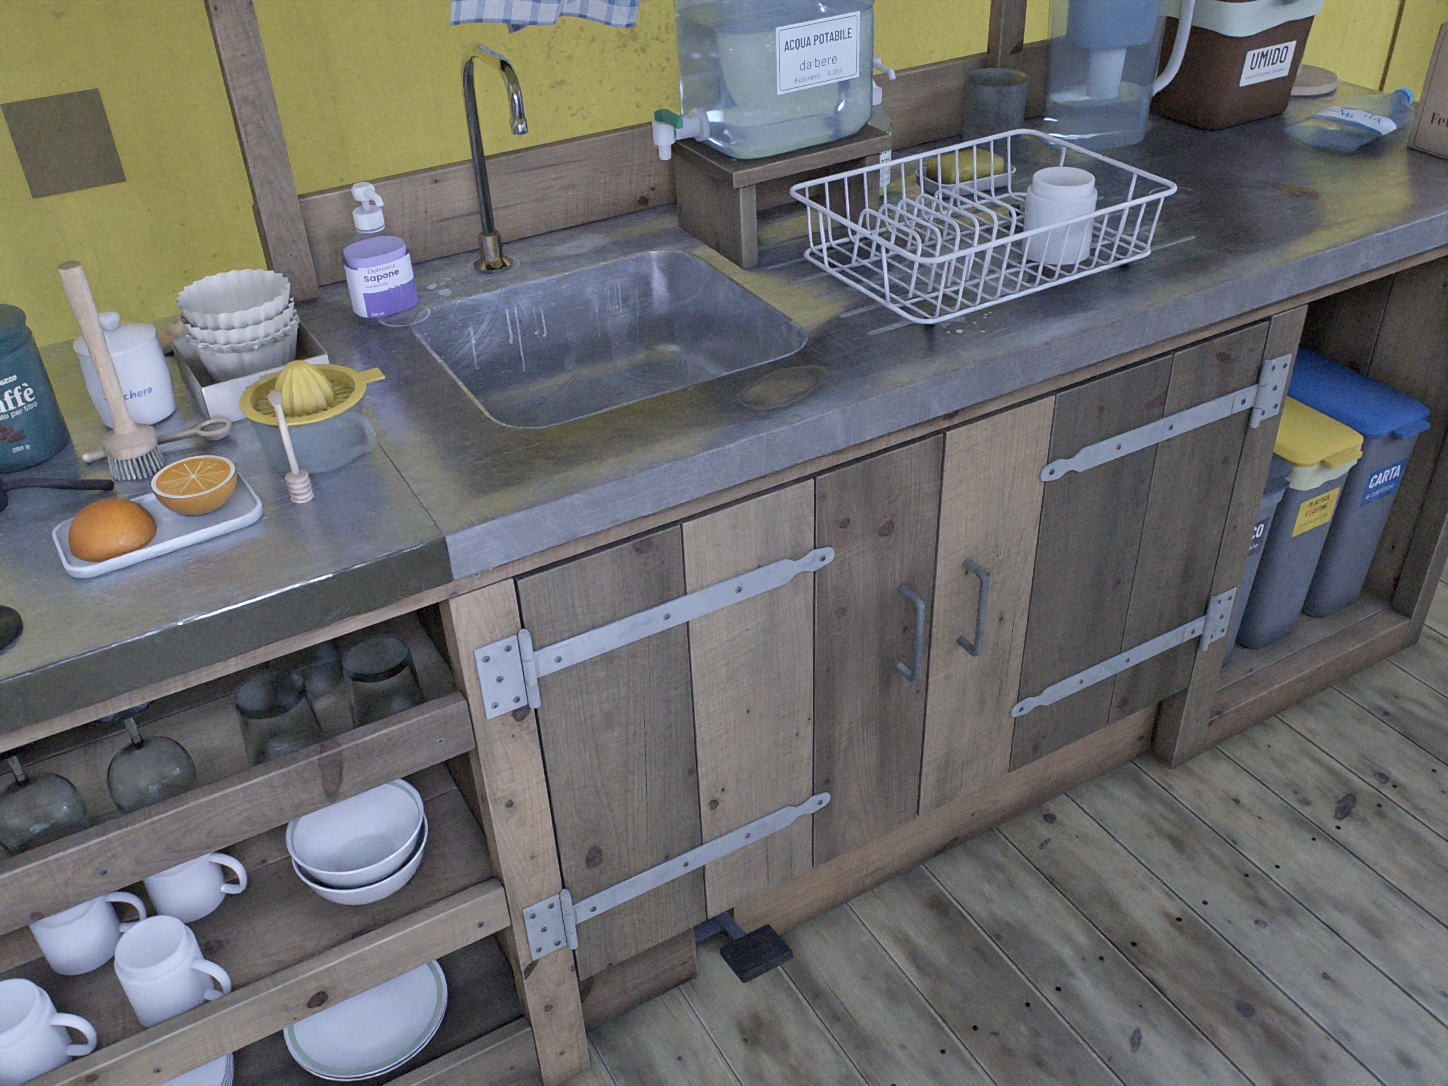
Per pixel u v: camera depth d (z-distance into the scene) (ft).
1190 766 6.894
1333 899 6.162
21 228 4.855
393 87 5.274
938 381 4.452
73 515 3.907
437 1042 5.322
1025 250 4.668
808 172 5.418
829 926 6.132
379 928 4.620
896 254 5.282
